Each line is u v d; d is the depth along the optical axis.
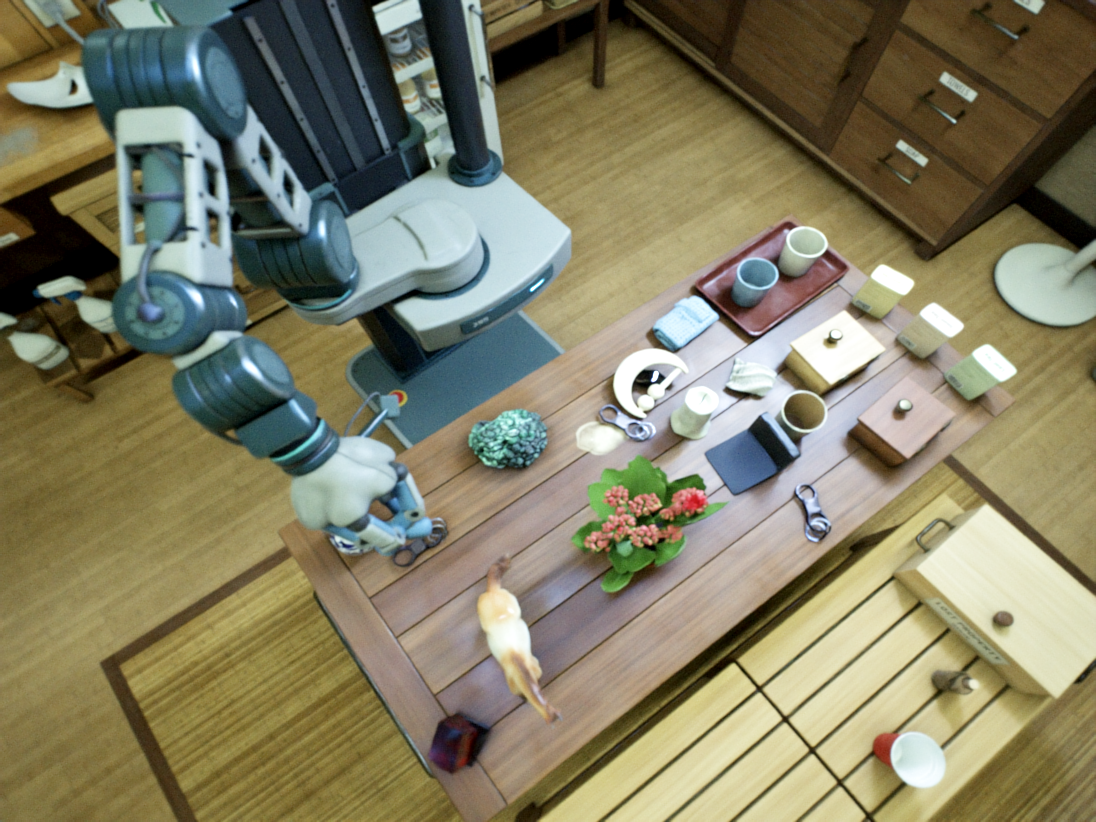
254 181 0.654
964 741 1.100
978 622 1.080
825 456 0.994
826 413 0.939
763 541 0.942
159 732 1.486
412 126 1.001
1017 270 1.950
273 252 0.755
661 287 1.970
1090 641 1.067
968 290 1.964
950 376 1.034
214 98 0.535
